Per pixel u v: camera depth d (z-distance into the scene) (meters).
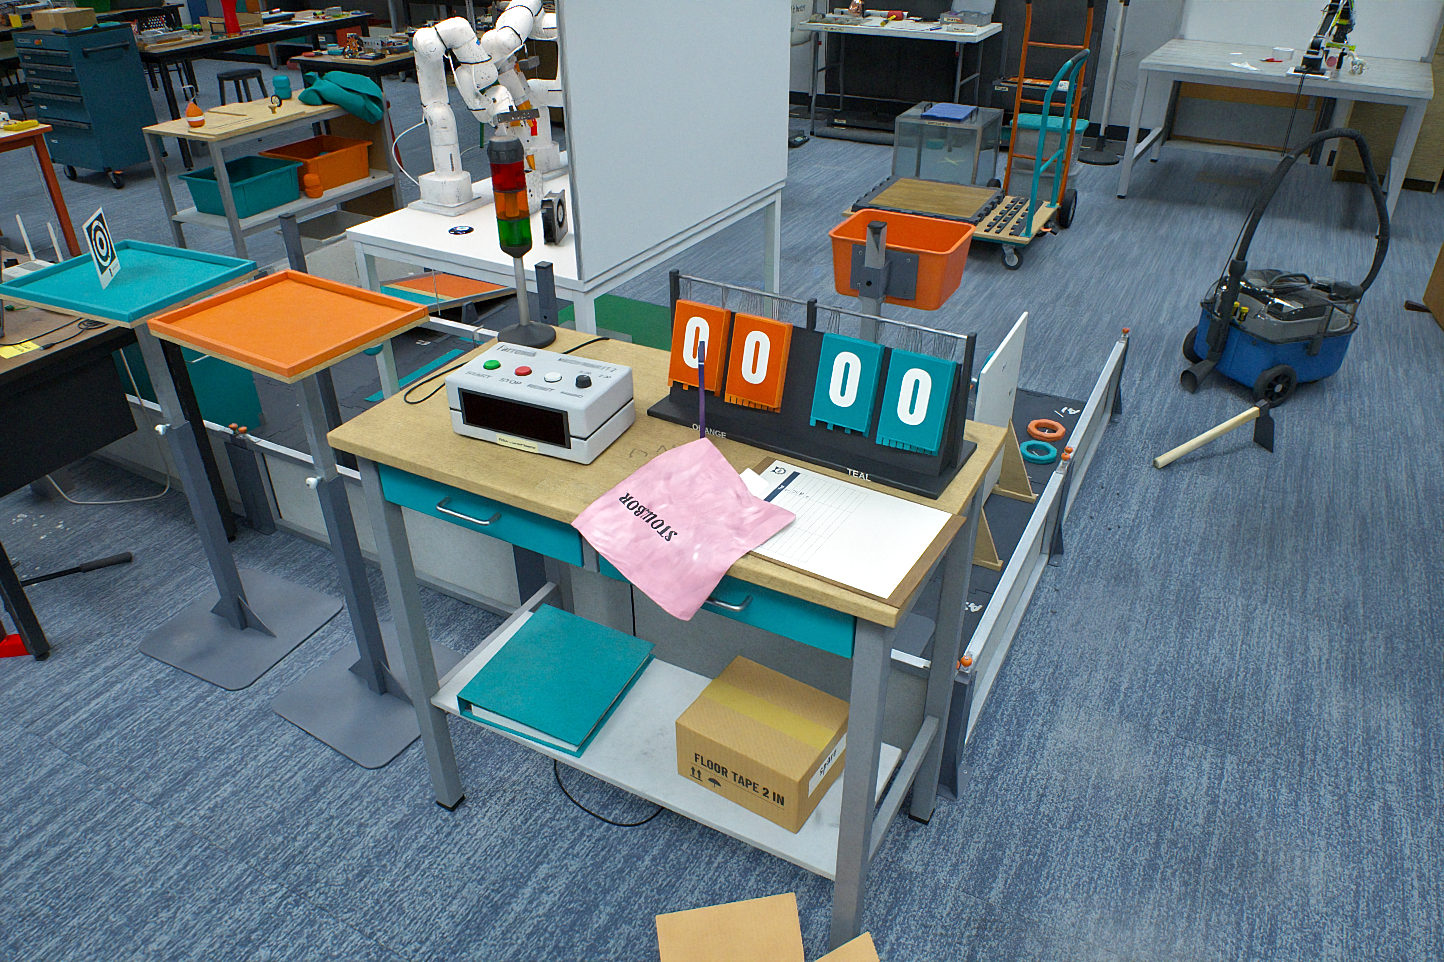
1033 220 4.861
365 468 1.647
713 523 1.347
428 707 1.920
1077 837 2.010
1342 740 2.218
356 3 9.531
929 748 1.934
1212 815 2.050
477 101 2.935
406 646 1.849
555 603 2.279
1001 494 3.066
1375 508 3.011
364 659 2.314
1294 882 1.909
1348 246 5.053
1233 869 1.938
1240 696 2.341
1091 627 2.559
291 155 4.446
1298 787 2.107
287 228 2.677
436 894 1.908
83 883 1.921
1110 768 2.162
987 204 4.950
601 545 1.366
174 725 2.284
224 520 2.856
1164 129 6.748
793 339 1.523
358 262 2.924
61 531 2.953
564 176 3.323
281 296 1.996
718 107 2.815
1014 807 2.076
